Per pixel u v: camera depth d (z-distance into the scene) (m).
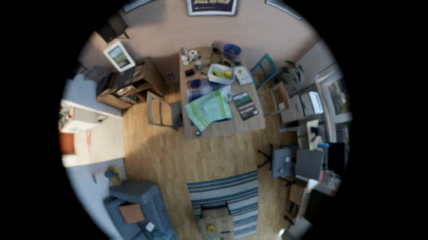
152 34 0.623
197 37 0.809
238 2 0.362
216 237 0.874
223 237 0.875
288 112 1.318
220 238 0.867
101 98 0.881
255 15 0.476
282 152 1.060
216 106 0.842
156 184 1.320
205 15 0.522
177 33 0.705
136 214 0.838
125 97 1.177
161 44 0.799
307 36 0.457
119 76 0.869
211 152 1.523
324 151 0.759
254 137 1.548
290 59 1.059
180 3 0.363
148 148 1.535
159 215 1.067
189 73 0.848
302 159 0.837
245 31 0.719
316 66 0.696
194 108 0.842
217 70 0.831
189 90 0.871
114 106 1.263
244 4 0.373
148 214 0.958
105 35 0.267
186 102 0.856
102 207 0.576
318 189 0.744
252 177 1.443
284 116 1.440
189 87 0.876
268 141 1.534
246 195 1.395
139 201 0.846
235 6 0.409
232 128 0.821
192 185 1.439
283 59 1.108
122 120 1.611
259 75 1.693
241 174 1.460
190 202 1.397
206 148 1.533
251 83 0.883
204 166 1.493
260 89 1.674
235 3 0.375
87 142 1.532
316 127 0.807
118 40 0.491
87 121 1.131
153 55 0.928
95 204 0.485
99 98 0.850
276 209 1.309
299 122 1.420
